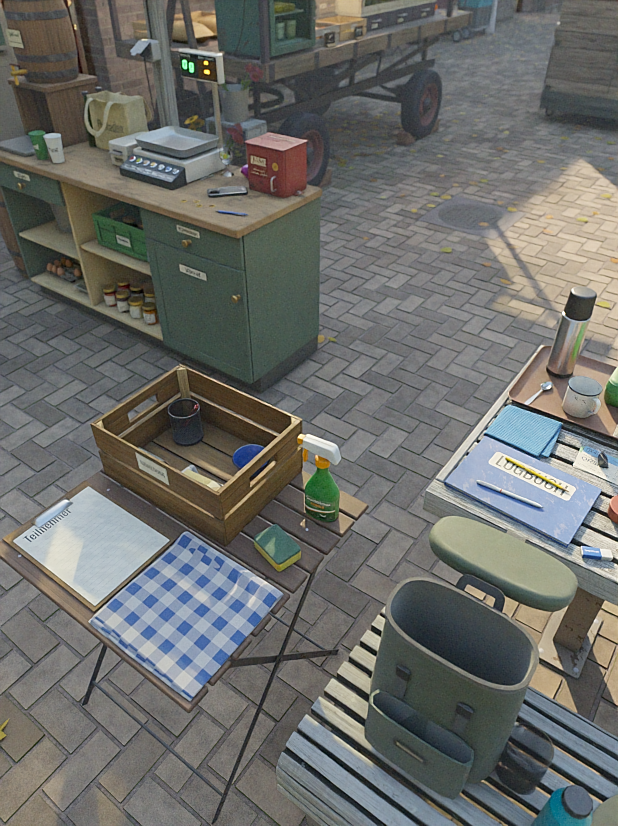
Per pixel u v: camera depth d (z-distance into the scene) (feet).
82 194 10.129
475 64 29.996
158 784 5.482
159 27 9.312
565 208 15.845
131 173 9.211
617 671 6.277
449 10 18.670
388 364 10.461
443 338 11.091
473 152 19.392
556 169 18.153
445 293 12.369
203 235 8.329
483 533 4.137
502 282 12.723
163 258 9.108
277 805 5.341
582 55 20.433
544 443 5.154
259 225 8.117
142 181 9.159
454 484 4.789
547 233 14.619
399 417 9.378
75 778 5.508
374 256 13.674
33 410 9.506
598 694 6.110
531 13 43.963
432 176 17.693
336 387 9.962
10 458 8.679
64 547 4.508
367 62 16.859
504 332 11.268
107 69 19.514
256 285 8.614
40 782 5.483
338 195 16.514
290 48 13.726
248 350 9.069
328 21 16.028
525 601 3.673
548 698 4.636
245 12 13.172
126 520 4.705
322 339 11.035
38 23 9.429
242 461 5.096
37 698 6.061
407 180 17.420
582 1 19.673
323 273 13.031
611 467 4.982
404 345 10.933
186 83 22.180
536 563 3.926
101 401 9.675
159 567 4.361
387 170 18.059
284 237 8.720
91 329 11.309
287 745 4.342
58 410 9.522
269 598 4.145
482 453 5.060
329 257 13.624
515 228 14.855
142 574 4.318
